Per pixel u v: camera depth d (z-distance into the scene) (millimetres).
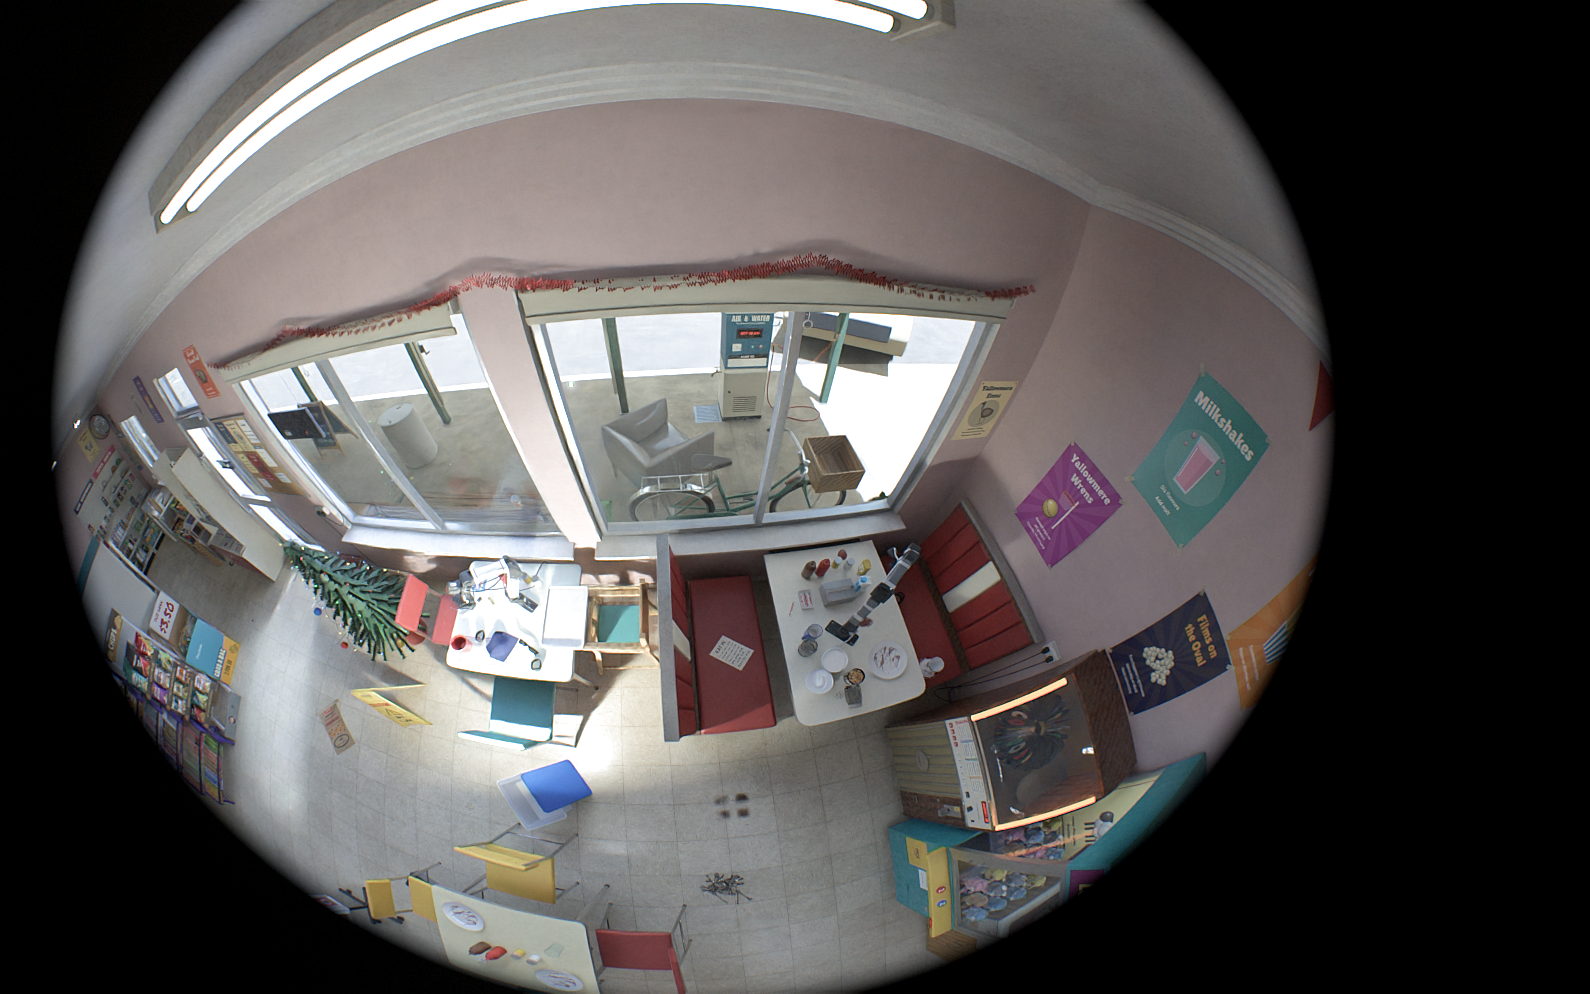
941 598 2021
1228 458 335
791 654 1588
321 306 938
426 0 109
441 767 1295
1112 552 859
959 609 1753
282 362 1010
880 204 922
